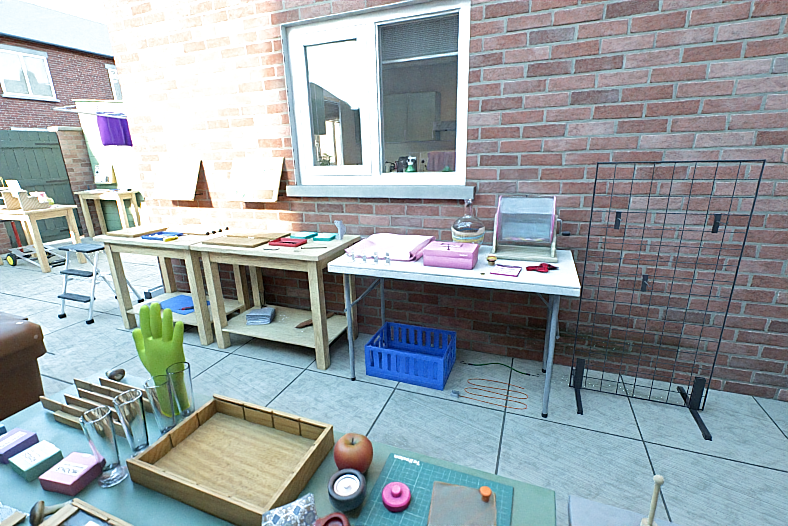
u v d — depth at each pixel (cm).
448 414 192.4
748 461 158.5
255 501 60.8
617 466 158.1
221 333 259.9
